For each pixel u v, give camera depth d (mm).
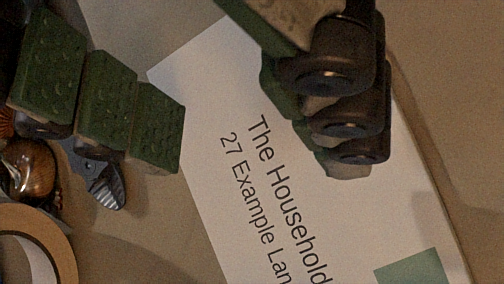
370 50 73
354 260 199
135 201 260
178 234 248
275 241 215
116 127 133
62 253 275
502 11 173
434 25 186
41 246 261
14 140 311
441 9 184
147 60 252
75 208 284
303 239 209
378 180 193
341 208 201
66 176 286
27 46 102
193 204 243
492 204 179
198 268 244
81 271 285
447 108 186
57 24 109
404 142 187
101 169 255
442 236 182
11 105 106
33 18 104
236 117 221
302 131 107
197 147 231
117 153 140
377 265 195
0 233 236
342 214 201
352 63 70
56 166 290
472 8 178
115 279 272
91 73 125
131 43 256
